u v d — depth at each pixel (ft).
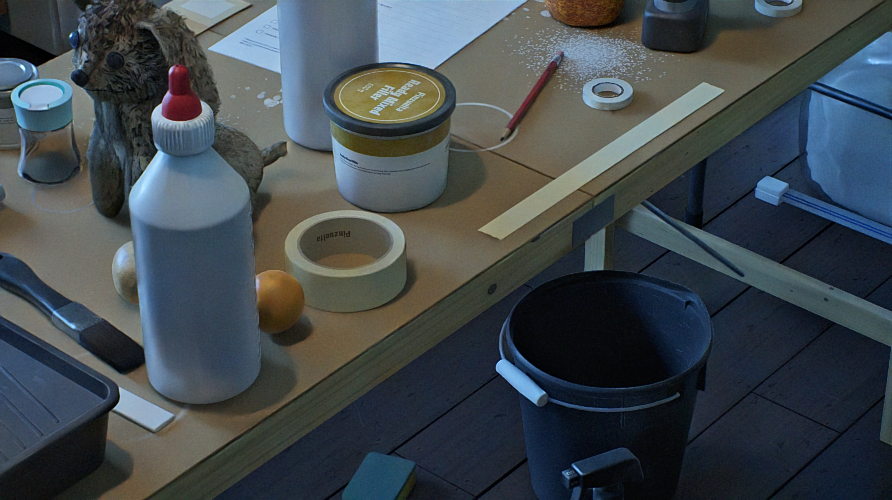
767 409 9.509
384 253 6.115
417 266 6.121
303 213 6.351
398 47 7.163
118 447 5.471
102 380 5.346
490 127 6.743
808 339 9.934
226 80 7.000
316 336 5.851
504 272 6.192
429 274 6.088
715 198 10.912
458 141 6.676
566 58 7.096
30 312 5.954
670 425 8.620
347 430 9.417
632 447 8.596
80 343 5.825
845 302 9.213
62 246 6.220
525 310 8.893
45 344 5.471
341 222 6.121
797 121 11.525
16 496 5.177
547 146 6.648
